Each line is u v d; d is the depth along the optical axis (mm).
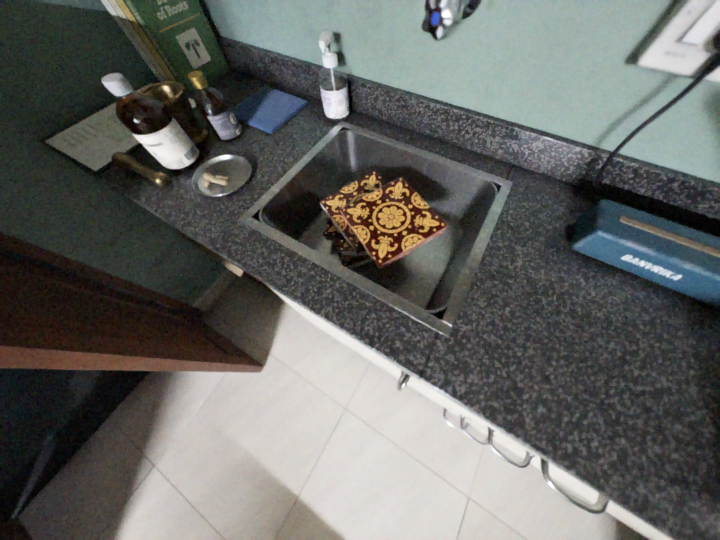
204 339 957
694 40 254
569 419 283
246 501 916
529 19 333
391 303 351
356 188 510
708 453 266
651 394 293
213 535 875
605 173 415
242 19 565
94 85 594
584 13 305
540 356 316
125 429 1031
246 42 611
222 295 1313
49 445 1008
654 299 349
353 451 984
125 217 774
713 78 272
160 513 905
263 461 973
